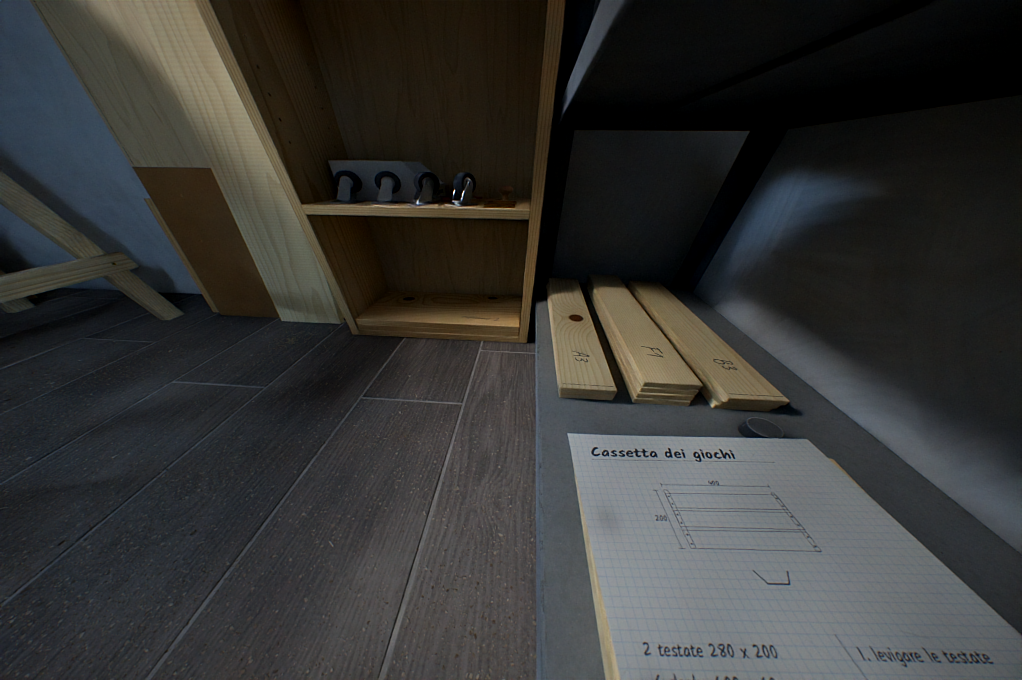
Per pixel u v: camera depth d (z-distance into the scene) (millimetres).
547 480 253
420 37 454
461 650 240
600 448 250
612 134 527
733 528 196
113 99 526
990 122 243
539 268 668
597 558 181
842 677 139
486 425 448
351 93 509
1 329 683
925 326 271
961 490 241
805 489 221
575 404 334
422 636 247
